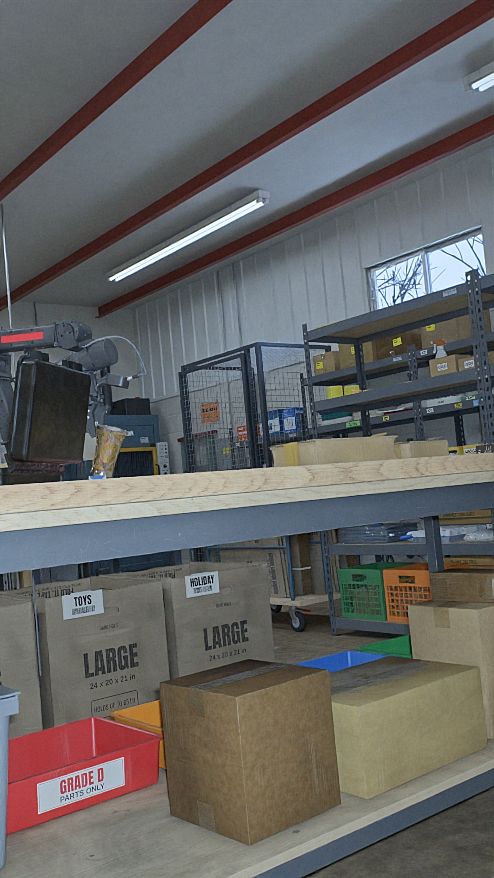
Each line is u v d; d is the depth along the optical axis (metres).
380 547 4.531
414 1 4.126
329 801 1.609
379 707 1.687
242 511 1.461
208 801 1.558
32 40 4.162
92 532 1.280
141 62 4.370
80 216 6.720
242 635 3.655
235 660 3.618
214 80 4.727
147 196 6.417
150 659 3.362
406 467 1.690
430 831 2.038
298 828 1.532
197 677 1.681
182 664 3.452
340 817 1.565
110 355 1.934
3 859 1.475
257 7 4.056
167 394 9.548
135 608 3.345
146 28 4.148
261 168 6.070
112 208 6.606
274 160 5.945
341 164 6.132
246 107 5.092
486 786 1.783
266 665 1.737
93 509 1.252
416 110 5.348
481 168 6.137
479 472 1.834
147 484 1.314
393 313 4.404
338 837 1.516
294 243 7.769
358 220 7.122
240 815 1.489
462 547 4.104
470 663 1.979
